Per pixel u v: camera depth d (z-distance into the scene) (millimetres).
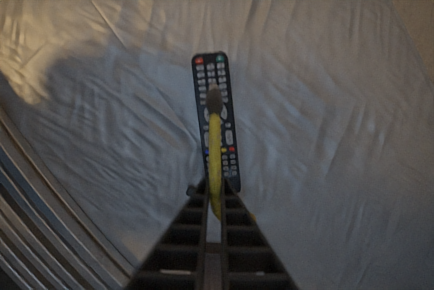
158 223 263
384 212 275
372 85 246
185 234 79
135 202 258
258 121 248
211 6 224
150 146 247
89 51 226
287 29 232
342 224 275
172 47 230
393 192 271
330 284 290
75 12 218
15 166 204
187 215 88
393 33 236
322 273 286
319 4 228
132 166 250
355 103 249
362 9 230
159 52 230
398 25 235
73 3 216
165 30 227
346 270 288
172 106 241
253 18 228
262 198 263
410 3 213
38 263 224
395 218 278
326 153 257
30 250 222
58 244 221
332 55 238
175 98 239
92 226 253
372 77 244
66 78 230
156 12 223
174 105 241
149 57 231
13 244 229
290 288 57
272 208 266
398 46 239
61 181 249
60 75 229
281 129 250
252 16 228
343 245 280
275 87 242
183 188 257
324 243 278
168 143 247
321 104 247
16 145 224
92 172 249
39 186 217
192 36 229
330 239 278
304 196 265
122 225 262
